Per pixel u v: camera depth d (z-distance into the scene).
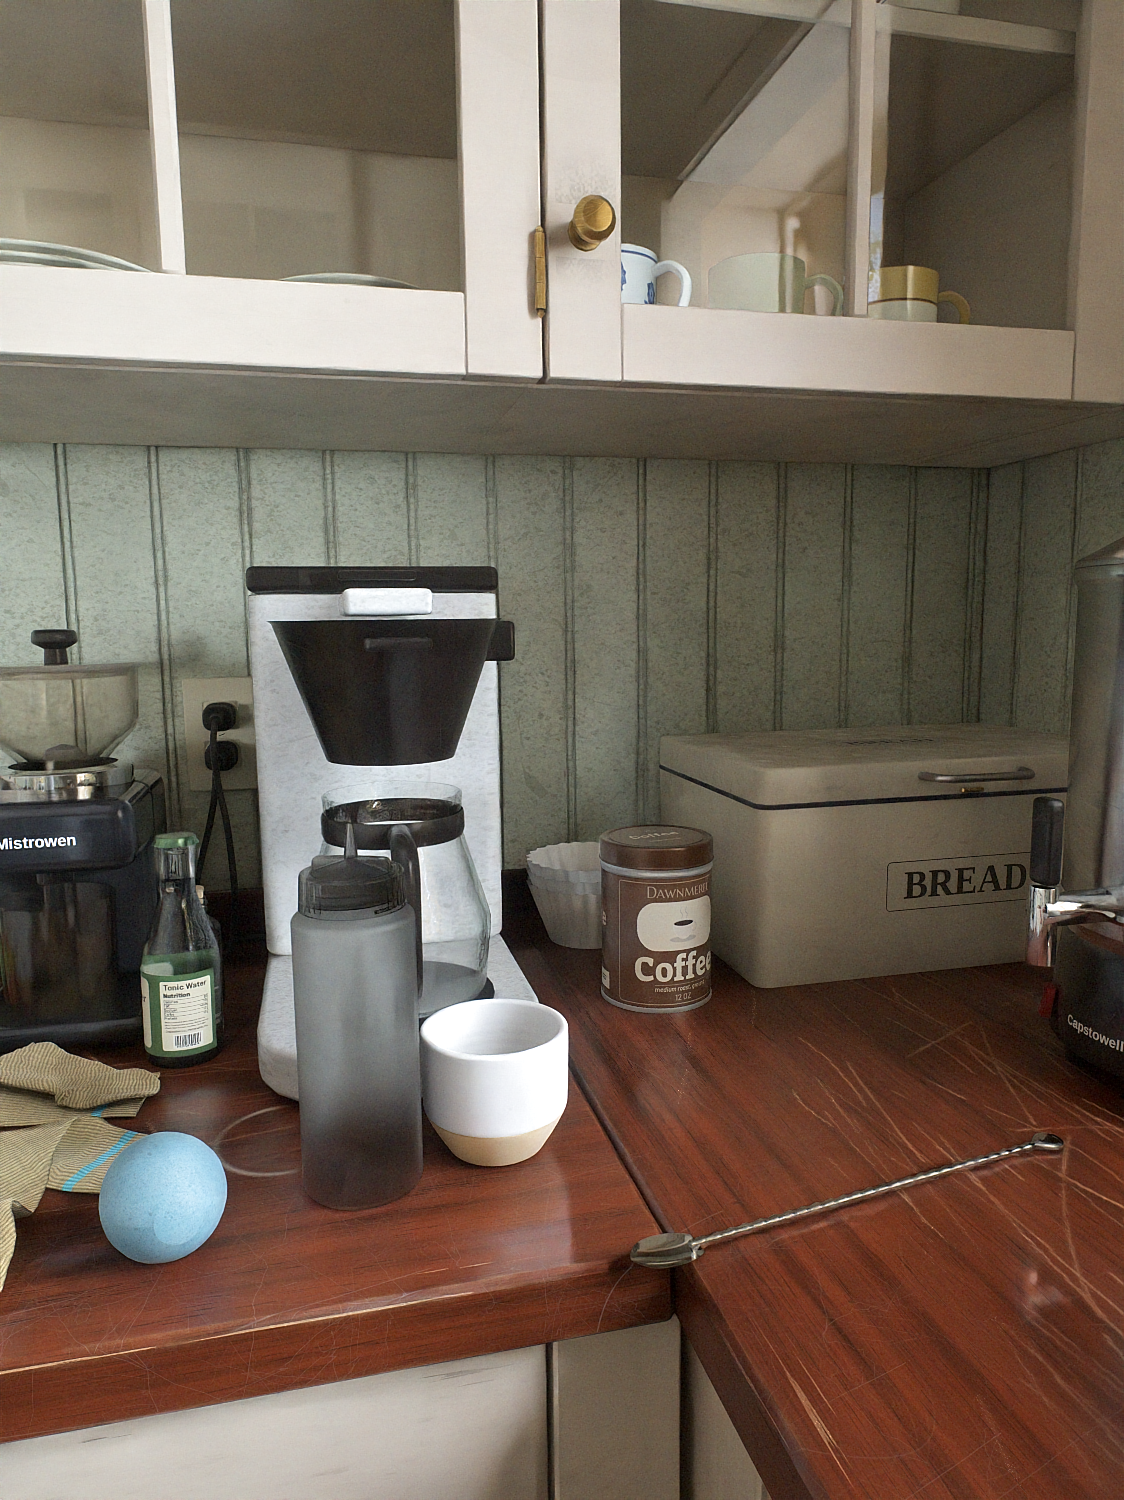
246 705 1.002
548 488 1.050
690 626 1.106
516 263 0.695
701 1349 0.471
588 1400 0.520
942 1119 0.626
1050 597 1.079
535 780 1.087
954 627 1.184
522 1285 0.481
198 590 0.982
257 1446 0.478
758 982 0.852
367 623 0.618
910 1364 0.422
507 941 0.983
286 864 0.809
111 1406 0.441
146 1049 0.711
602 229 0.674
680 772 1.007
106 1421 0.441
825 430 0.917
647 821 1.124
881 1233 0.511
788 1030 0.763
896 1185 0.545
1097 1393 0.405
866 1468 0.371
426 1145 0.603
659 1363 0.527
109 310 0.639
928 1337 0.437
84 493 0.947
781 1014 0.794
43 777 0.749
